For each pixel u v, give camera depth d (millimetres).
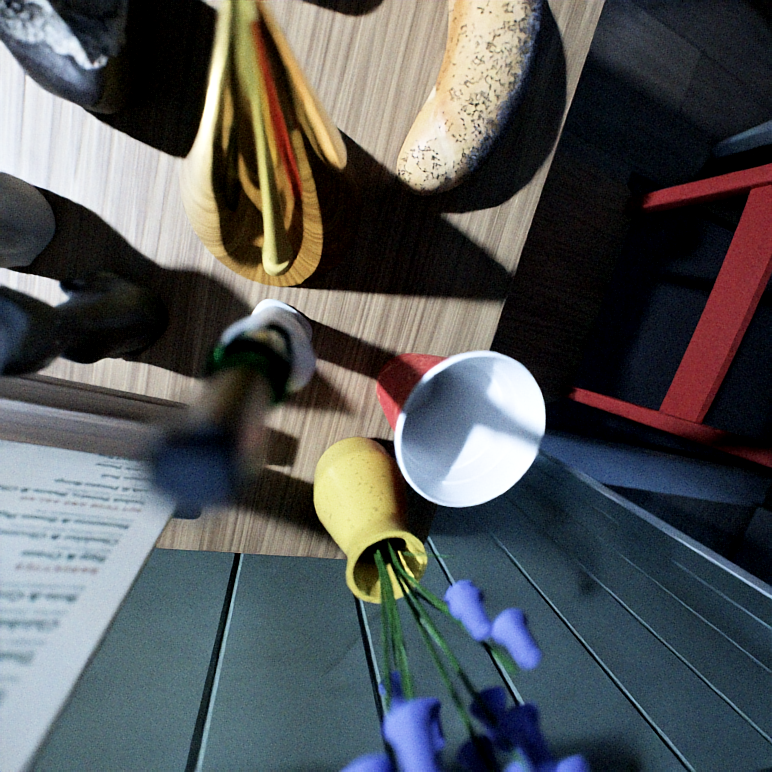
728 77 1083
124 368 219
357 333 250
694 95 1071
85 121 185
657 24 988
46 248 195
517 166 247
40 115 180
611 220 604
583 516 644
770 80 1122
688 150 1114
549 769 93
